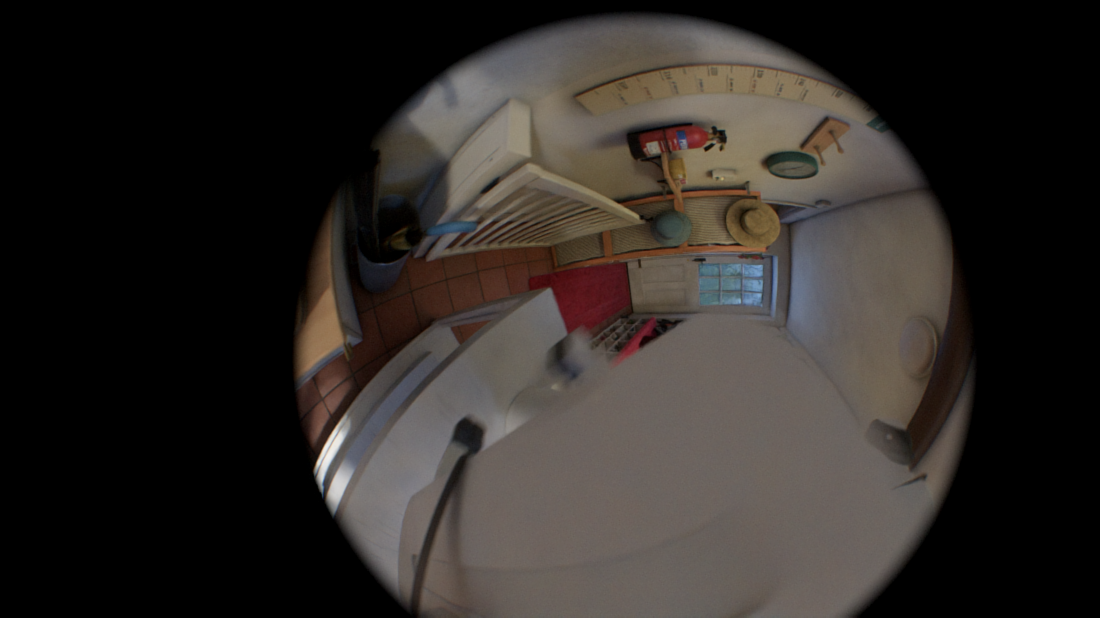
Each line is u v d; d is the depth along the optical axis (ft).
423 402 0.537
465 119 0.453
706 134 1.149
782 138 1.014
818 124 0.529
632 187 3.033
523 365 1.106
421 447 0.494
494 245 2.734
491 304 1.401
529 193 1.345
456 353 0.764
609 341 6.411
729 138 1.311
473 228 0.970
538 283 4.299
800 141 0.931
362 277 0.776
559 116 0.877
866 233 1.782
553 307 1.329
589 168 2.053
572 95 0.652
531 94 0.515
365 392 0.928
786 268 6.262
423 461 0.487
